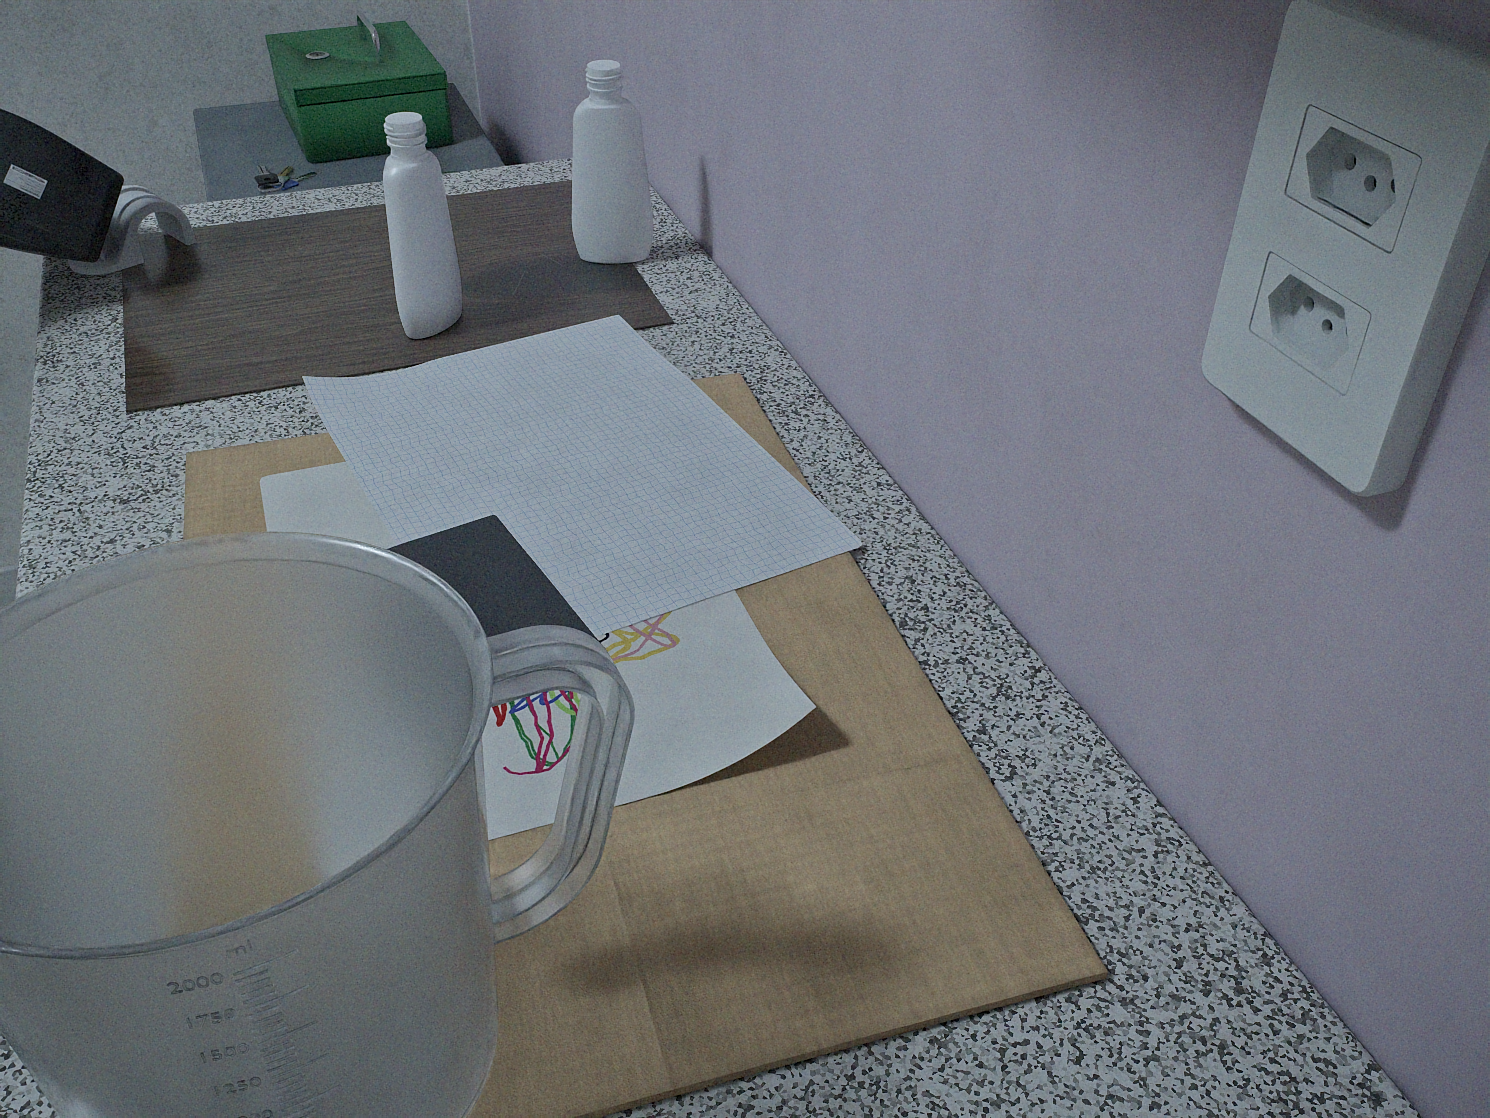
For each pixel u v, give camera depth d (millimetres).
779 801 555
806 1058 466
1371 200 391
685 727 589
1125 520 550
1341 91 383
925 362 693
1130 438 535
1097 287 535
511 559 682
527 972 490
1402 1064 463
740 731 582
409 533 701
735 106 880
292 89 1425
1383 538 419
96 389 828
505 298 924
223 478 743
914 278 686
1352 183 397
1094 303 539
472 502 724
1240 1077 464
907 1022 474
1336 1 382
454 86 1675
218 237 999
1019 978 488
